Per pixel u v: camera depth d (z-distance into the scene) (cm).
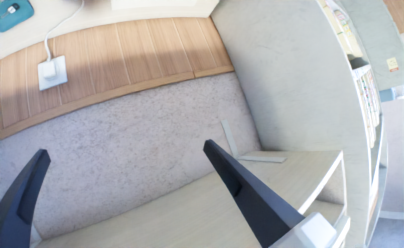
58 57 31.4
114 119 38.8
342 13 51.2
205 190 35.9
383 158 62.7
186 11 47.8
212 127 50.9
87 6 28.6
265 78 46.3
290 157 35.7
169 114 45.5
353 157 28.7
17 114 25.8
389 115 81.6
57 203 28.7
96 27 37.7
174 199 36.1
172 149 44.5
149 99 43.6
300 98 38.2
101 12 33.2
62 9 24.8
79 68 35.0
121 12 36.9
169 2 37.1
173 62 47.2
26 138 27.2
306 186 21.9
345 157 30.7
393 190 81.5
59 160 31.0
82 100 34.5
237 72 55.9
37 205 25.8
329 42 26.5
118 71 39.8
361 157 26.8
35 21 22.2
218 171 7.0
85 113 35.6
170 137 44.7
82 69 35.4
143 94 43.0
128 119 40.4
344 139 30.1
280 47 37.9
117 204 35.8
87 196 32.8
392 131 81.1
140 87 41.7
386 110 83.3
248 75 51.9
